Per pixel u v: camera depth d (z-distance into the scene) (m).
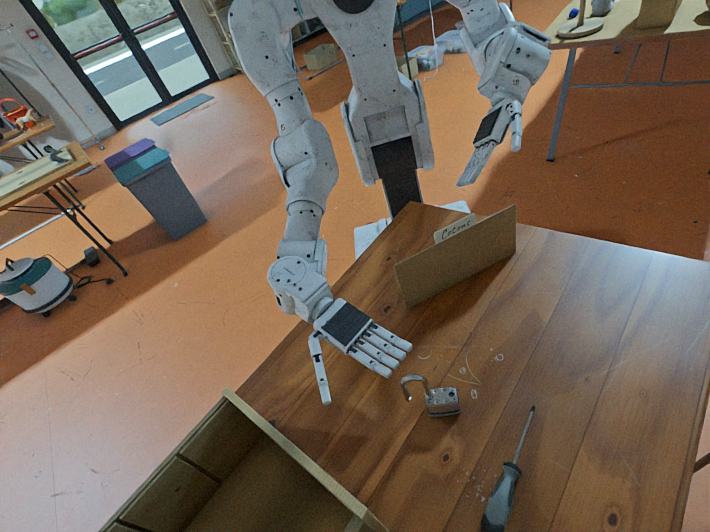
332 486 0.460
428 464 0.586
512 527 0.505
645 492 0.493
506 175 2.306
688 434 0.524
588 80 2.855
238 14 0.778
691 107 2.276
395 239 0.988
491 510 0.499
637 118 2.347
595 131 2.373
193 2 5.638
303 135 0.836
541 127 2.577
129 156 2.791
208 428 0.589
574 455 0.542
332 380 0.739
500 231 0.783
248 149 3.775
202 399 1.742
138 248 2.941
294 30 6.383
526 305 0.738
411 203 1.081
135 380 1.946
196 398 1.756
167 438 1.646
